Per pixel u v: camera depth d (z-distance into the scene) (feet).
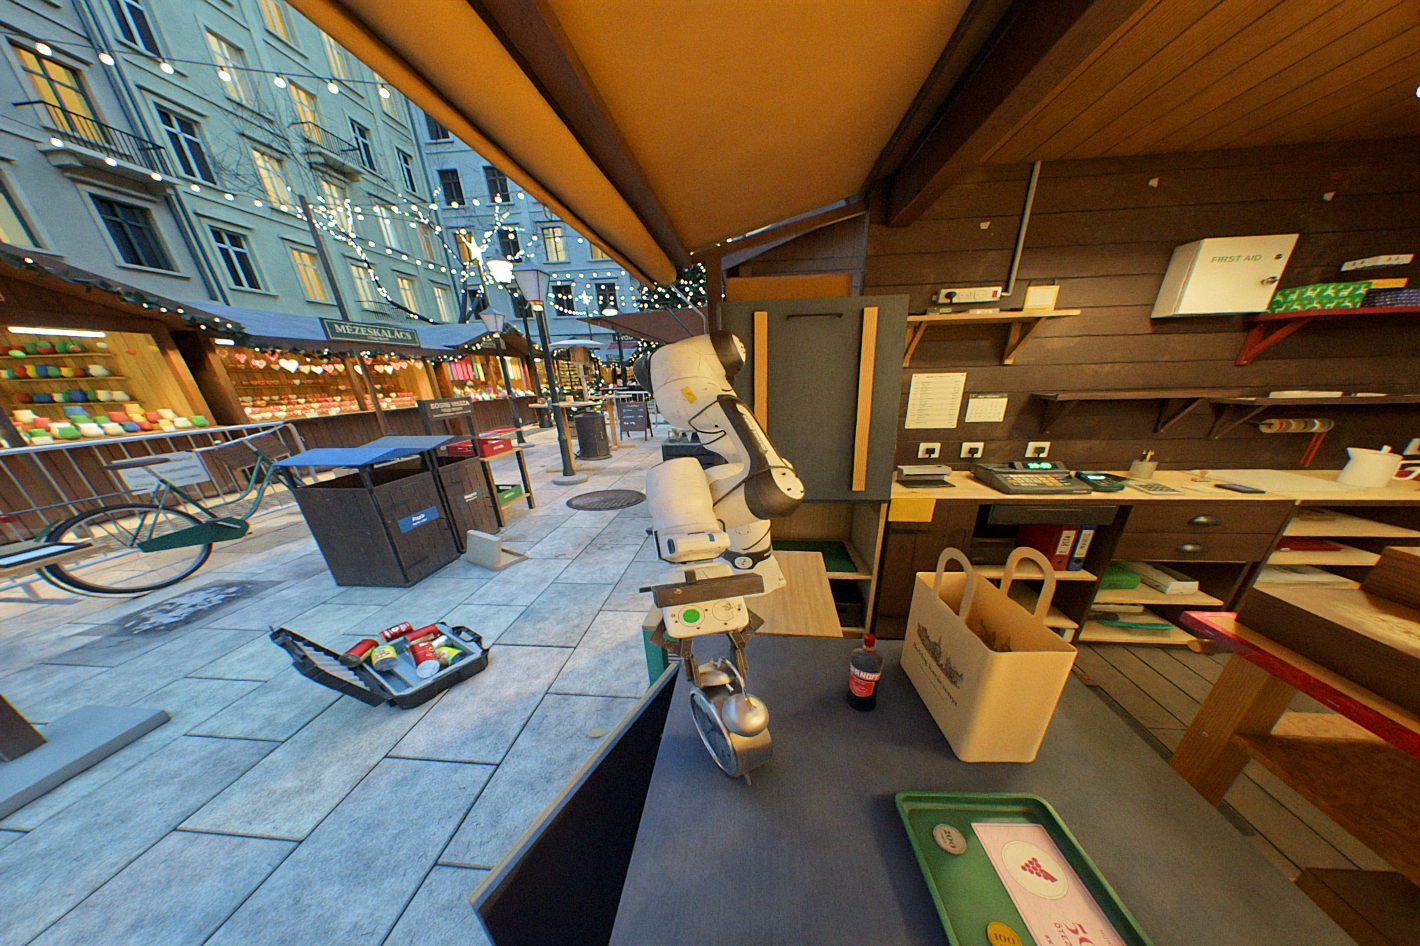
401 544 7.935
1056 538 5.467
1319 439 5.558
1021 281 5.333
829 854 1.370
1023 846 1.367
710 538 1.590
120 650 6.418
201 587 8.371
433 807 3.935
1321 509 5.646
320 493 7.417
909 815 1.473
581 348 18.421
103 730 4.687
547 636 6.492
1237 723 1.884
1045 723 1.577
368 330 18.963
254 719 5.026
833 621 2.779
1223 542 4.999
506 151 2.255
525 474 12.407
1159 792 1.540
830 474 4.984
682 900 1.260
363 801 4.008
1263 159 4.665
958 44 2.845
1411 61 3.341
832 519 6.713
